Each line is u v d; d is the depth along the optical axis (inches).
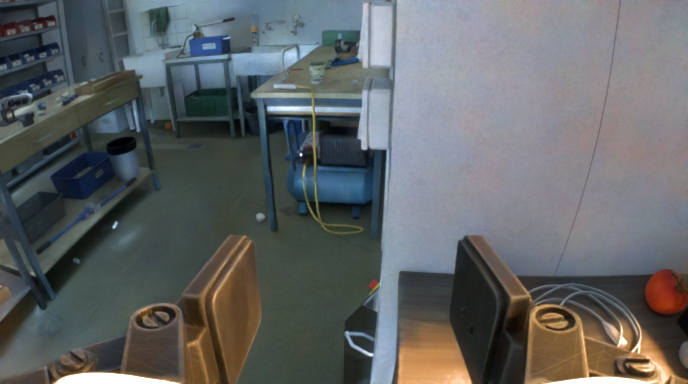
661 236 14.73
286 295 65.69
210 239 81.07
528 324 2.61
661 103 11.85
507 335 2.83
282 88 70.26
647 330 12.50
